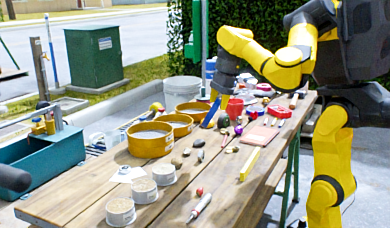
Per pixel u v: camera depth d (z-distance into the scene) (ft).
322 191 4.835
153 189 3.713
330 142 4.648
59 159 5.649
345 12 3.943
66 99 14.636
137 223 3.403
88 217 3.524
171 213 3.535
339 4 4.044
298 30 3.682
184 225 3.350
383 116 4.144
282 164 7.902
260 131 5.367
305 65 3.475
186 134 5.419
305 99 6.947
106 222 3.437
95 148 7.991
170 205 3.666
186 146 5.033
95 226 3.385
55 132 5.856
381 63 4.174
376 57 4.024
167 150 4.773
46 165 5.435
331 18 3.776
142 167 4.476
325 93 4.592
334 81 4.388
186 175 4.244
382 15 3.852
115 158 4.747
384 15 3.883
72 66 16.221
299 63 3.305
